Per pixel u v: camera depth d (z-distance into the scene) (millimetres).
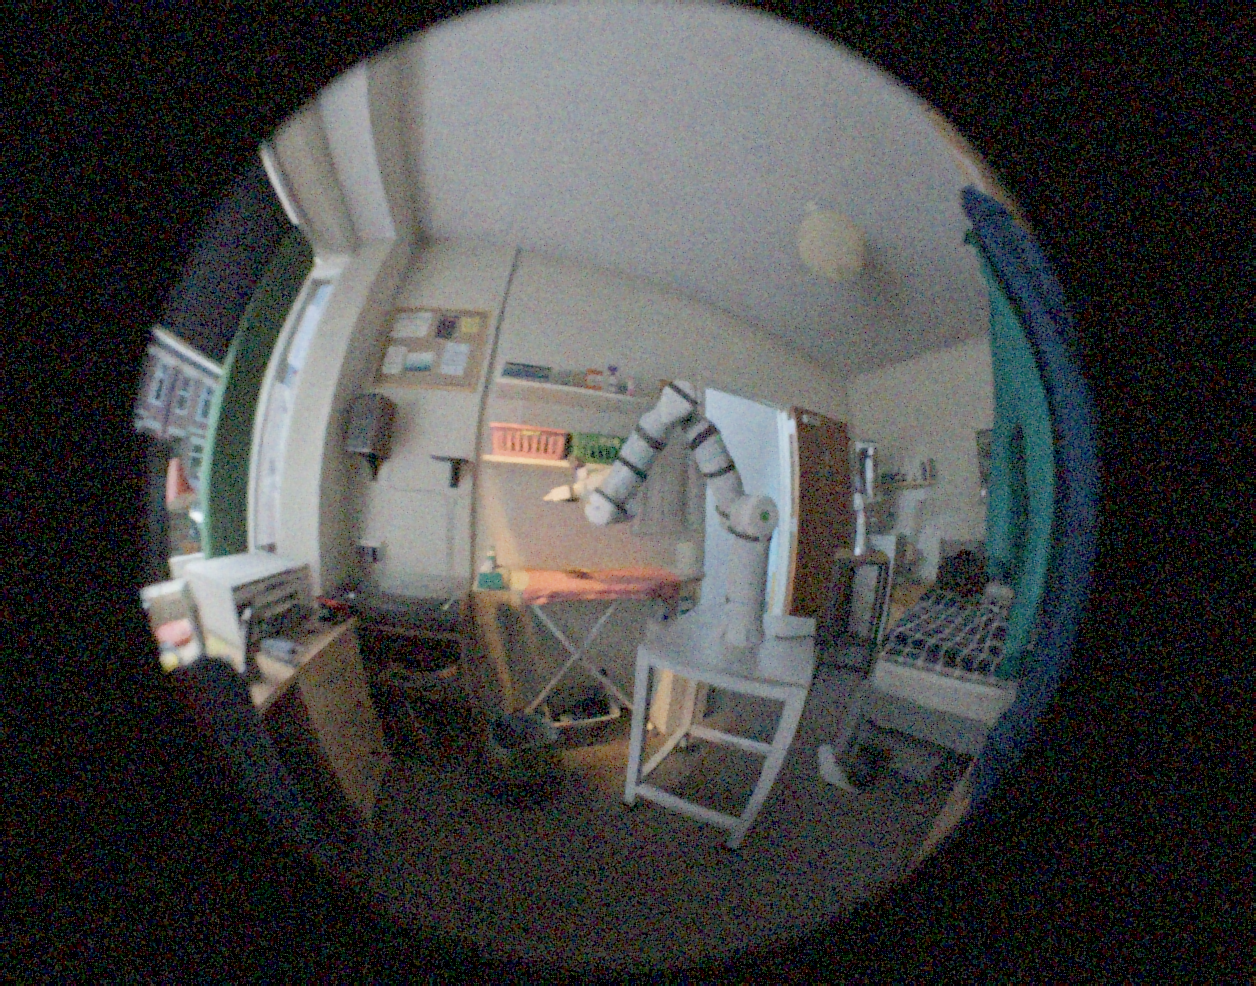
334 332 778
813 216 722
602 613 1447
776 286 1548
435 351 1185
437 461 1188
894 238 751
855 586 2017
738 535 763
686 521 1619
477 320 1263
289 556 672
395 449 1114
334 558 863
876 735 620
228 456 402
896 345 1698
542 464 1151
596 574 1322
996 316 129
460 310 1232
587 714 1162
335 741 348
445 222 1051
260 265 317
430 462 1176
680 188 944
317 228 494
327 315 754
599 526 1474
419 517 1143
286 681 262
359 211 602
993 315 149
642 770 693
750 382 1933
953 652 493
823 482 2008
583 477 1002
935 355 1486
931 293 950
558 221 1195
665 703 1201
